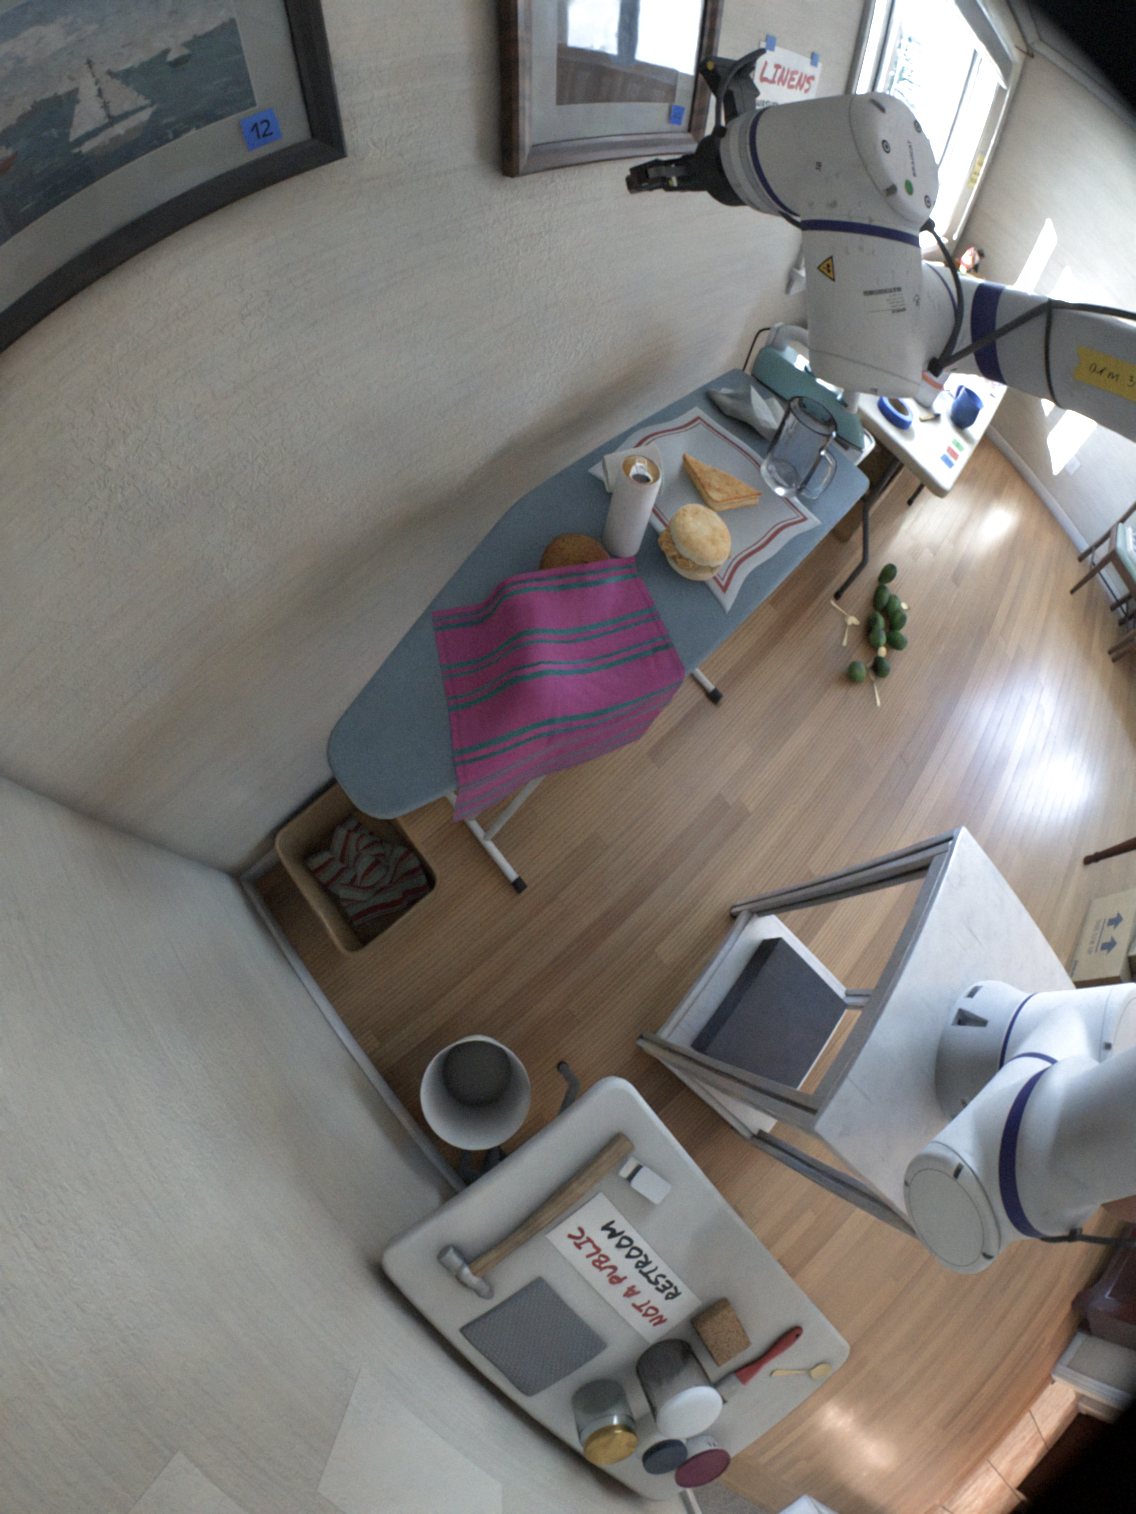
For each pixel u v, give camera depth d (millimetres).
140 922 806
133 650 683
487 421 817
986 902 547
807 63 378
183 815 1065
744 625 1694
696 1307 551
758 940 1261
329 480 709
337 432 653
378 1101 1239
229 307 430
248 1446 232
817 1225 1095
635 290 749
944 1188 289
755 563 755
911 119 127
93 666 648
